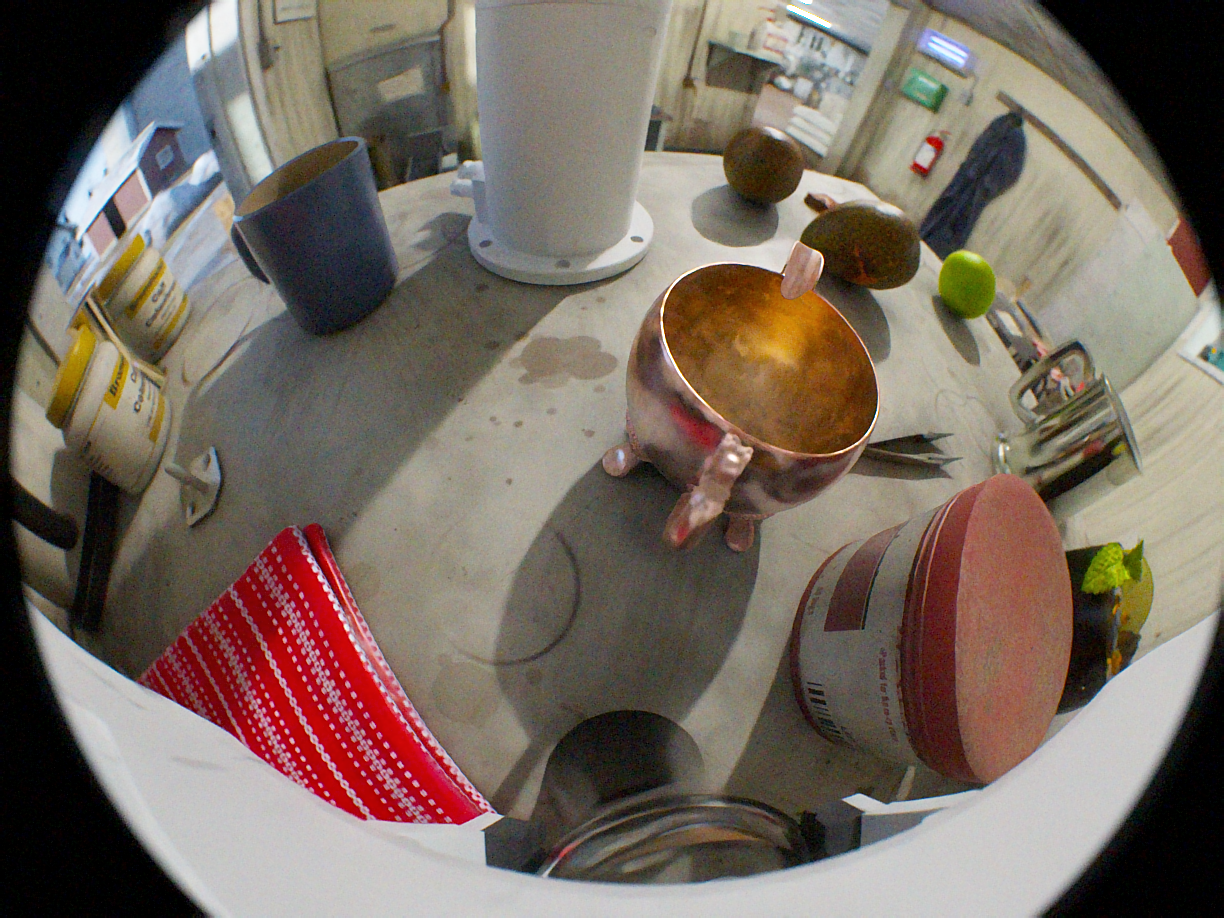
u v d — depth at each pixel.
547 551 0.145
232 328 0.169
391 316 0.183
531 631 0.132
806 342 0.144
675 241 0.237
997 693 0.056
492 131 0.133
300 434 0.148
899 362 0.223
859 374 0.121
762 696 0.130
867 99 1.667
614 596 0.141
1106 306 0.473
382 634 0.121
